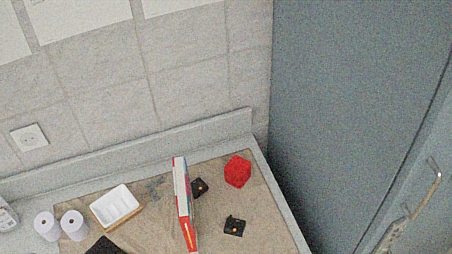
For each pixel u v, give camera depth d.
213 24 0.910
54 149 1.030
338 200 0.869
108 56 0.878
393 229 0.728
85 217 1.054
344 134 0.758
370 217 0.732
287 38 0.895
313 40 0.769
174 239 1.005
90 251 0.970
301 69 0.873
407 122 0.540
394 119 0.572
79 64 0.865
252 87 1.108
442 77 0.444
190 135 1.134
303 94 0.904
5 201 0.990
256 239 0.994
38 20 0.744
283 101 1.050
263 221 1.025
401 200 0.649
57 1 0.730
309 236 1.142
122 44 0.868
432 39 0.433
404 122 0.548
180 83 1.013
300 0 0.766
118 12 0.802
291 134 1.063
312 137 0.925
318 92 0.822
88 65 0.876
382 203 0.684
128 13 0.813
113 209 1.042
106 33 0.832
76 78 0.890
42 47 0.796
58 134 0.997
